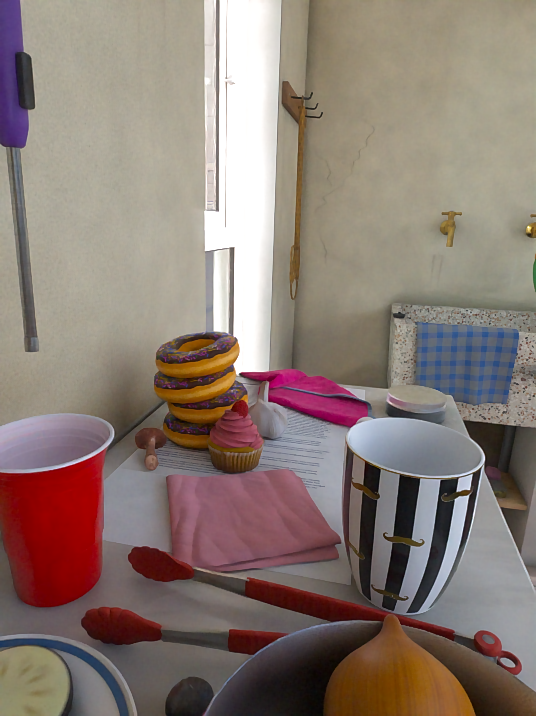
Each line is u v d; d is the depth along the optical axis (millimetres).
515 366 1478
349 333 2026
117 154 578
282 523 453
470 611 362
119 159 583
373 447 397
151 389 729
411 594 340
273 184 1464
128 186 610
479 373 1483
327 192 1899
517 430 1819
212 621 346
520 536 1685
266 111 1415
